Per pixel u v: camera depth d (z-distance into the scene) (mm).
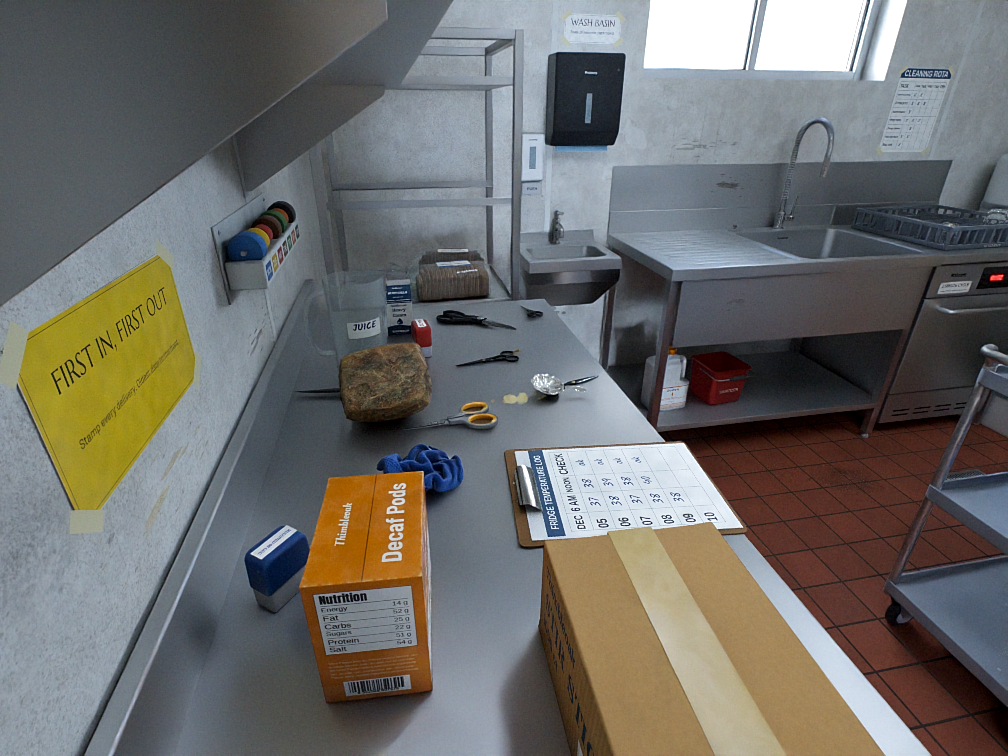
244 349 899
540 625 590
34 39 153
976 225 2325
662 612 466
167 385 596
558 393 1092
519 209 1631
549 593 529
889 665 1523
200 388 694
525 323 1461
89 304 460
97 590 439
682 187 2510
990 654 1390
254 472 795
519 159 1567
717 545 538
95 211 174
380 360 989
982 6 2408
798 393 2569
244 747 488
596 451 902
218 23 159
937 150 2682
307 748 488
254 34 162
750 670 418
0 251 174
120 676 461
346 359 989
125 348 513
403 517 531
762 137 2482
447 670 556
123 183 172
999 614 1500
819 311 2177
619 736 374
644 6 2152
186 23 158
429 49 1808
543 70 2185
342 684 514
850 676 550
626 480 831
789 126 2483
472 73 2141
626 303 2728
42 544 380
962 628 1459
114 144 167
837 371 2775
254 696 531
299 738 495
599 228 2525
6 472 352
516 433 963
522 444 932
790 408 2440
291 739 495
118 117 165
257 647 579
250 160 963
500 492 815
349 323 1112
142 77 161
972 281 2286
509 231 2450
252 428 804
